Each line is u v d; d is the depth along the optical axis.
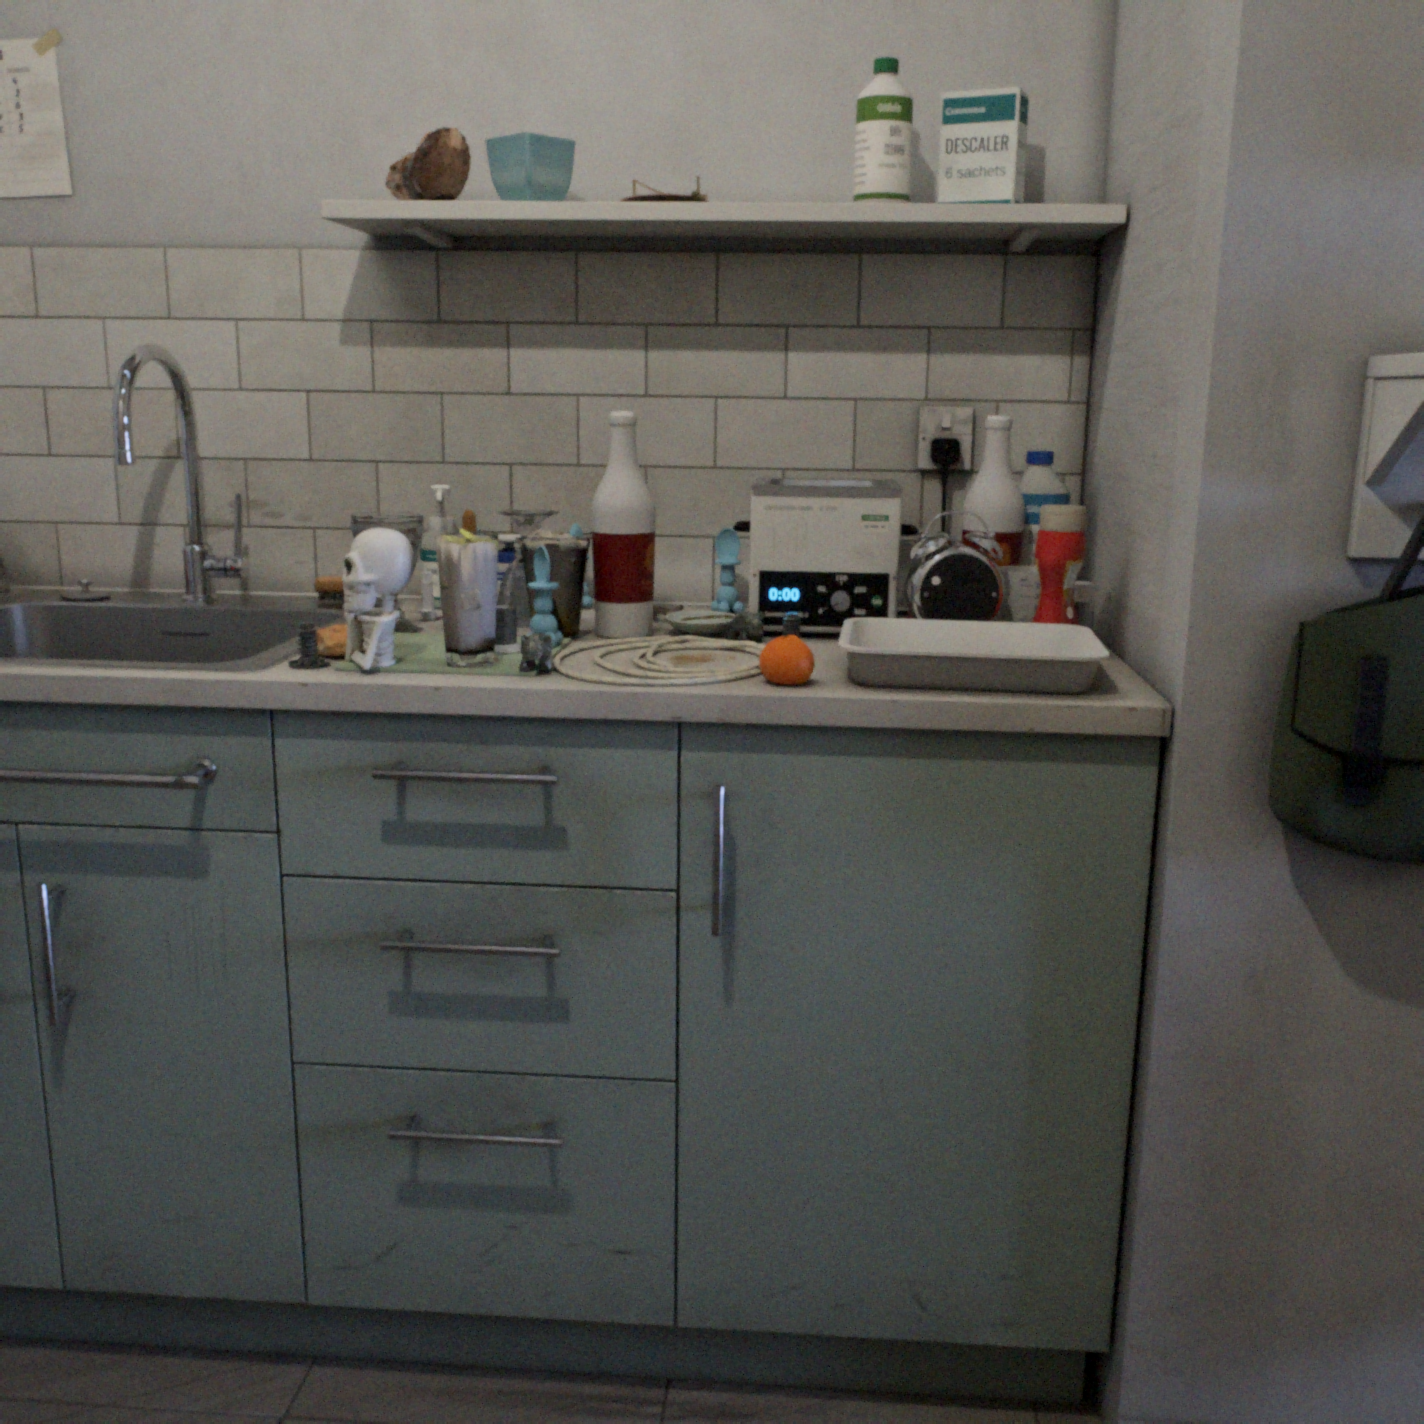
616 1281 1.648
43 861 1.583
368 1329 1.758
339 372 2.025
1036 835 1.492
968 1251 1.606
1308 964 1.457
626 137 1.933
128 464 1.787
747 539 2.035
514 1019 1.583
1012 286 1.931
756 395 1.989
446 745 1.518
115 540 2.104
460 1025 1.590
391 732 1.519
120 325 2.033
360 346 2.014
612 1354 1.740
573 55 1.914
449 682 1.494
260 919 1.579
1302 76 1.273
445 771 1.483
